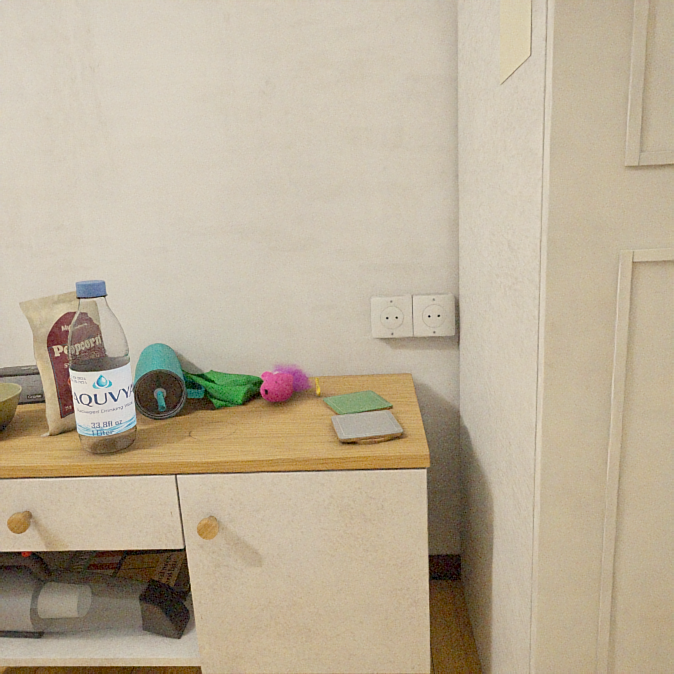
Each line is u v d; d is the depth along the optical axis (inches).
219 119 46.12
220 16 44.38
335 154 46.25
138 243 48.79
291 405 43.12
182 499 35.63
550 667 28.19
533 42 24.07
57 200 48.33
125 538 36.49
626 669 27.98
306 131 45.97
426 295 47.44
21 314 50.82
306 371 50.57
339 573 36.22
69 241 49.08
